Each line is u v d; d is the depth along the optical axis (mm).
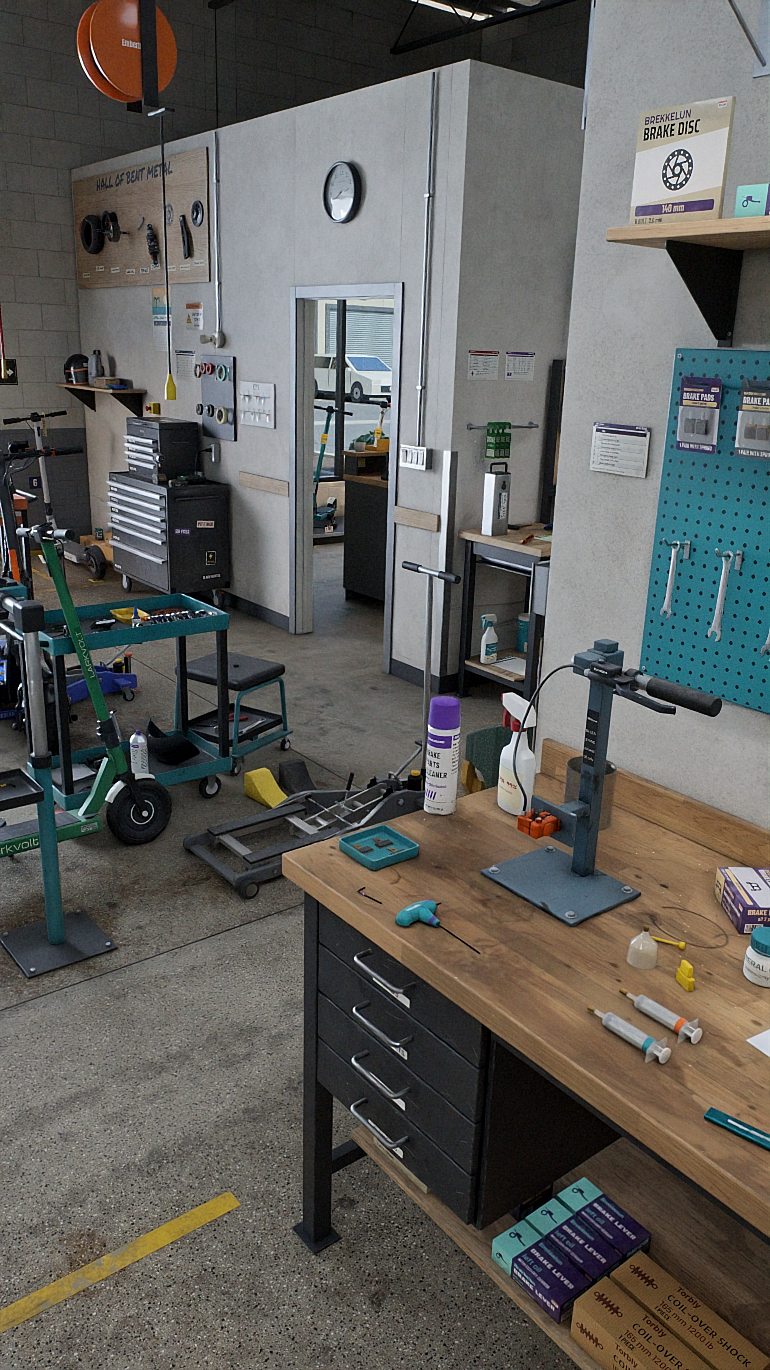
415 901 1738
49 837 3032
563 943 1629
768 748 1841
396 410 5423
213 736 4438
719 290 1714
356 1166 2349
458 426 5151
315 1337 1937
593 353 1995
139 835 3781
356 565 7367
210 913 3368
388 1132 1820
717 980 1546
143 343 7605
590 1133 1816
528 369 5340
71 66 7877
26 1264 2067
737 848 1908
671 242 1609
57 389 8485
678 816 2004
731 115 1492
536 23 9553
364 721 5137
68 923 3266
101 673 5255
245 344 6500
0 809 2832
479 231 4901
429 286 5075
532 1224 1899
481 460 5311
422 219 5030
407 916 1653
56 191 8059
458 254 4879
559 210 5178
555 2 7750
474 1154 1631
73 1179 2282
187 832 3916
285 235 5955
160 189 6980
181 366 7205
